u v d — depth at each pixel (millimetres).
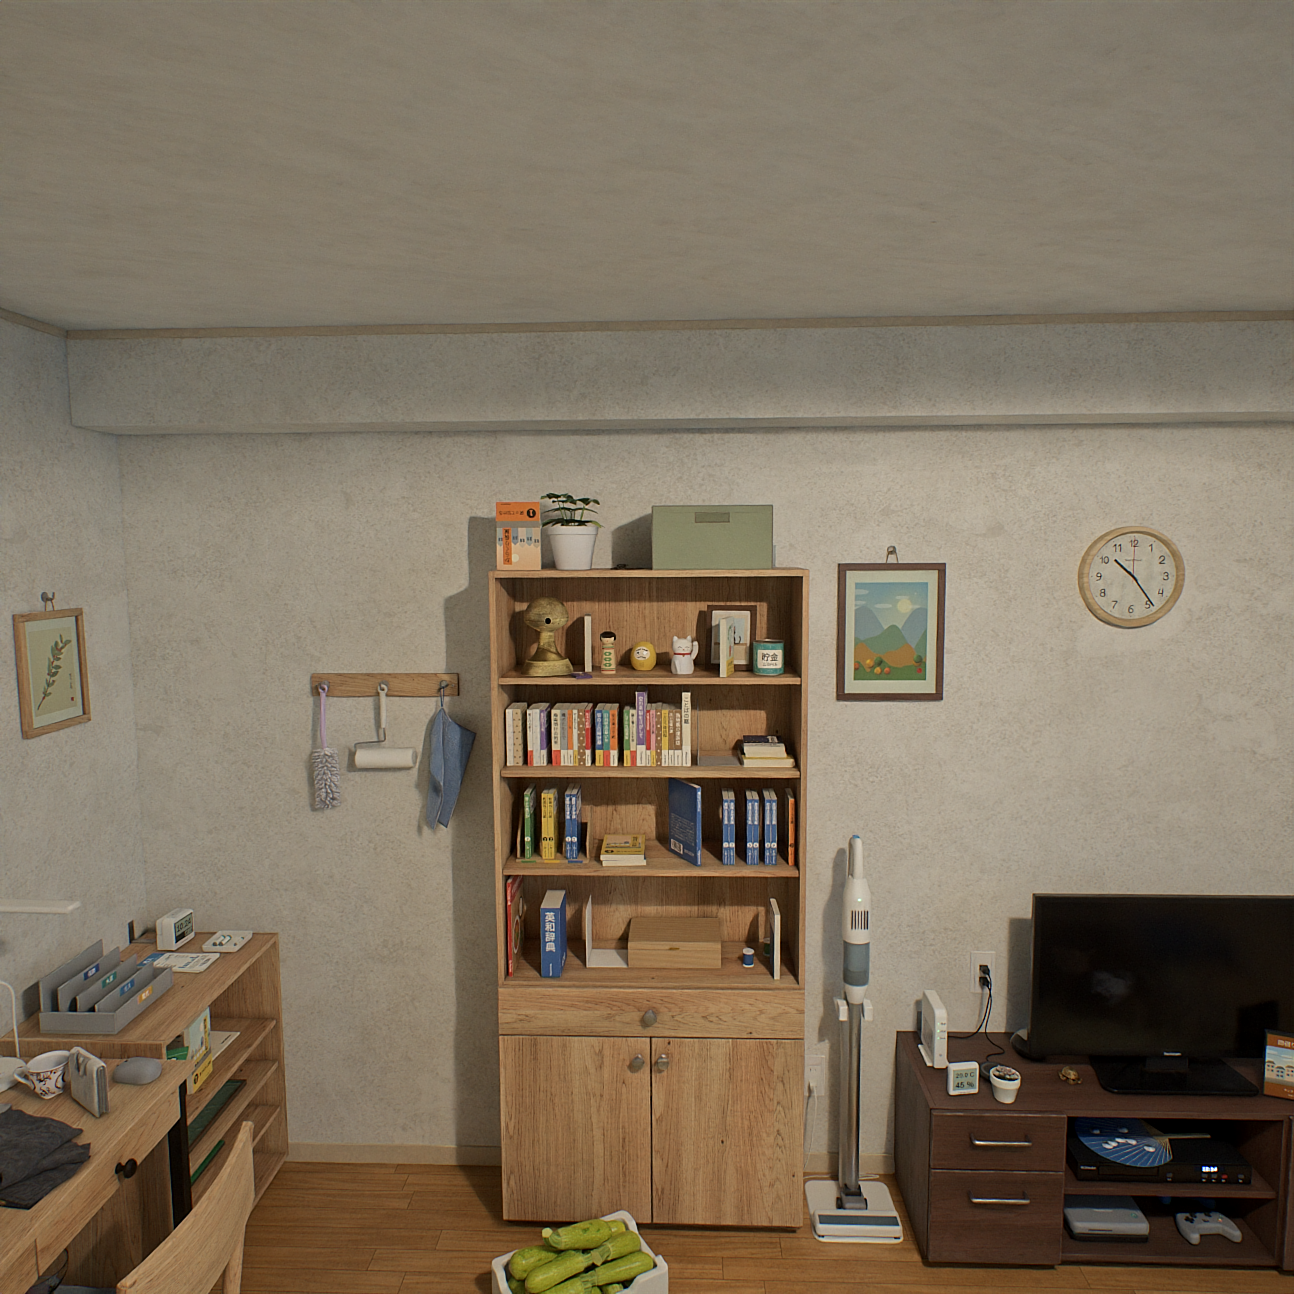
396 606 2680
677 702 2665
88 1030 2203
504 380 2407
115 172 1412
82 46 1057
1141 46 1072
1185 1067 2501
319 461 2647
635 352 2387
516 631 2663
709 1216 2507
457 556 2659
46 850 2364
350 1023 2813
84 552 2517
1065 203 1567
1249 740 2621
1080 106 1219
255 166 1393
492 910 2760
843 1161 2705
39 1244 1606
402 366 2414
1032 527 2586
